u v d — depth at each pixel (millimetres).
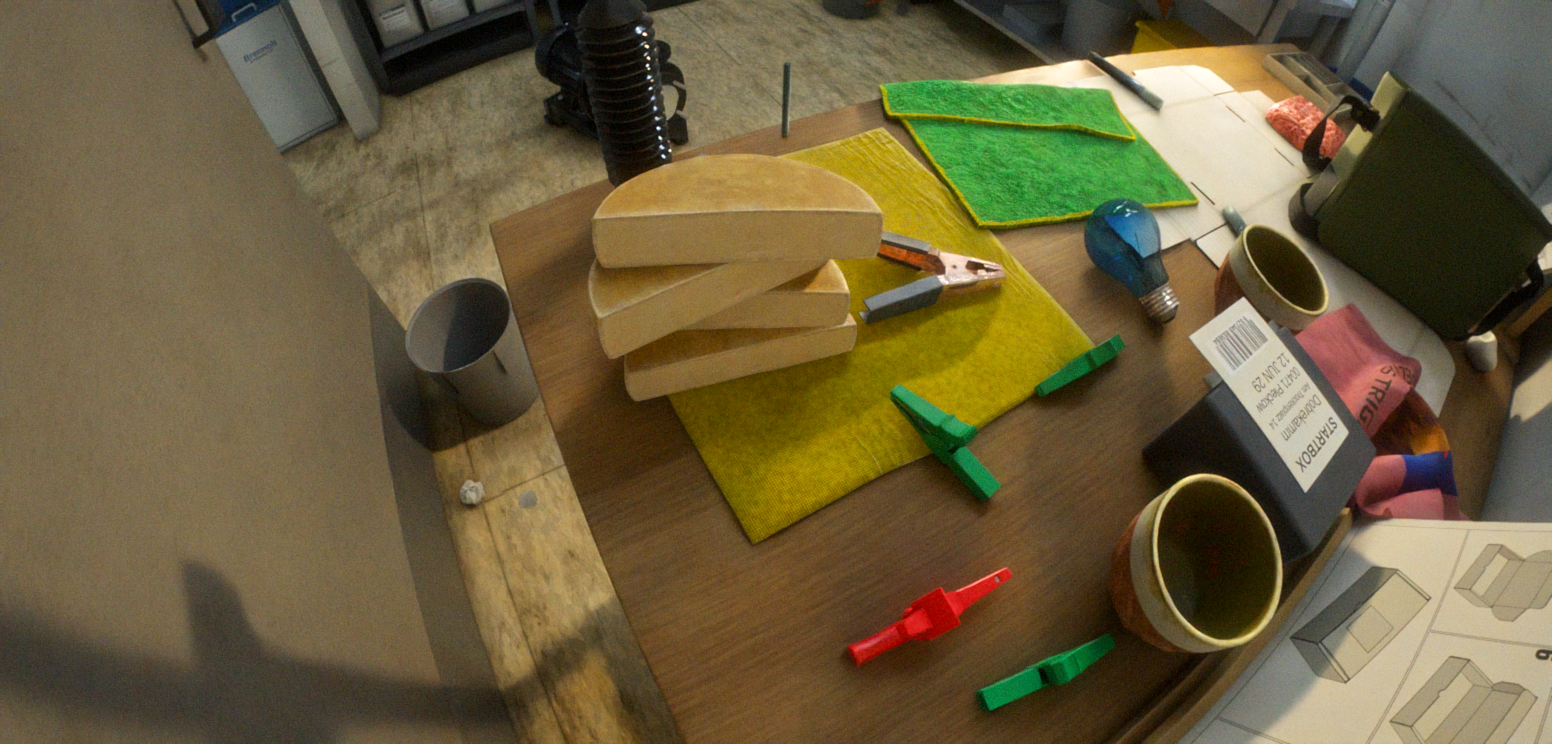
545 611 1079
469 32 2334
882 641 270
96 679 210
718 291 294
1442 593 171
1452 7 677
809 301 323
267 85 1677
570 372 363
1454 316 361
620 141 352
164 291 446
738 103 1919
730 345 332
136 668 255
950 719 260
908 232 423
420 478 1097
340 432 816
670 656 278
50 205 265
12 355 210
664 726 974
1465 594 156
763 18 2284
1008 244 422
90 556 252
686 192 277
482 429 1282
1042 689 265
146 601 298
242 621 415
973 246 416
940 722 259
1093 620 282
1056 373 344
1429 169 303
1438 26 758
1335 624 219
